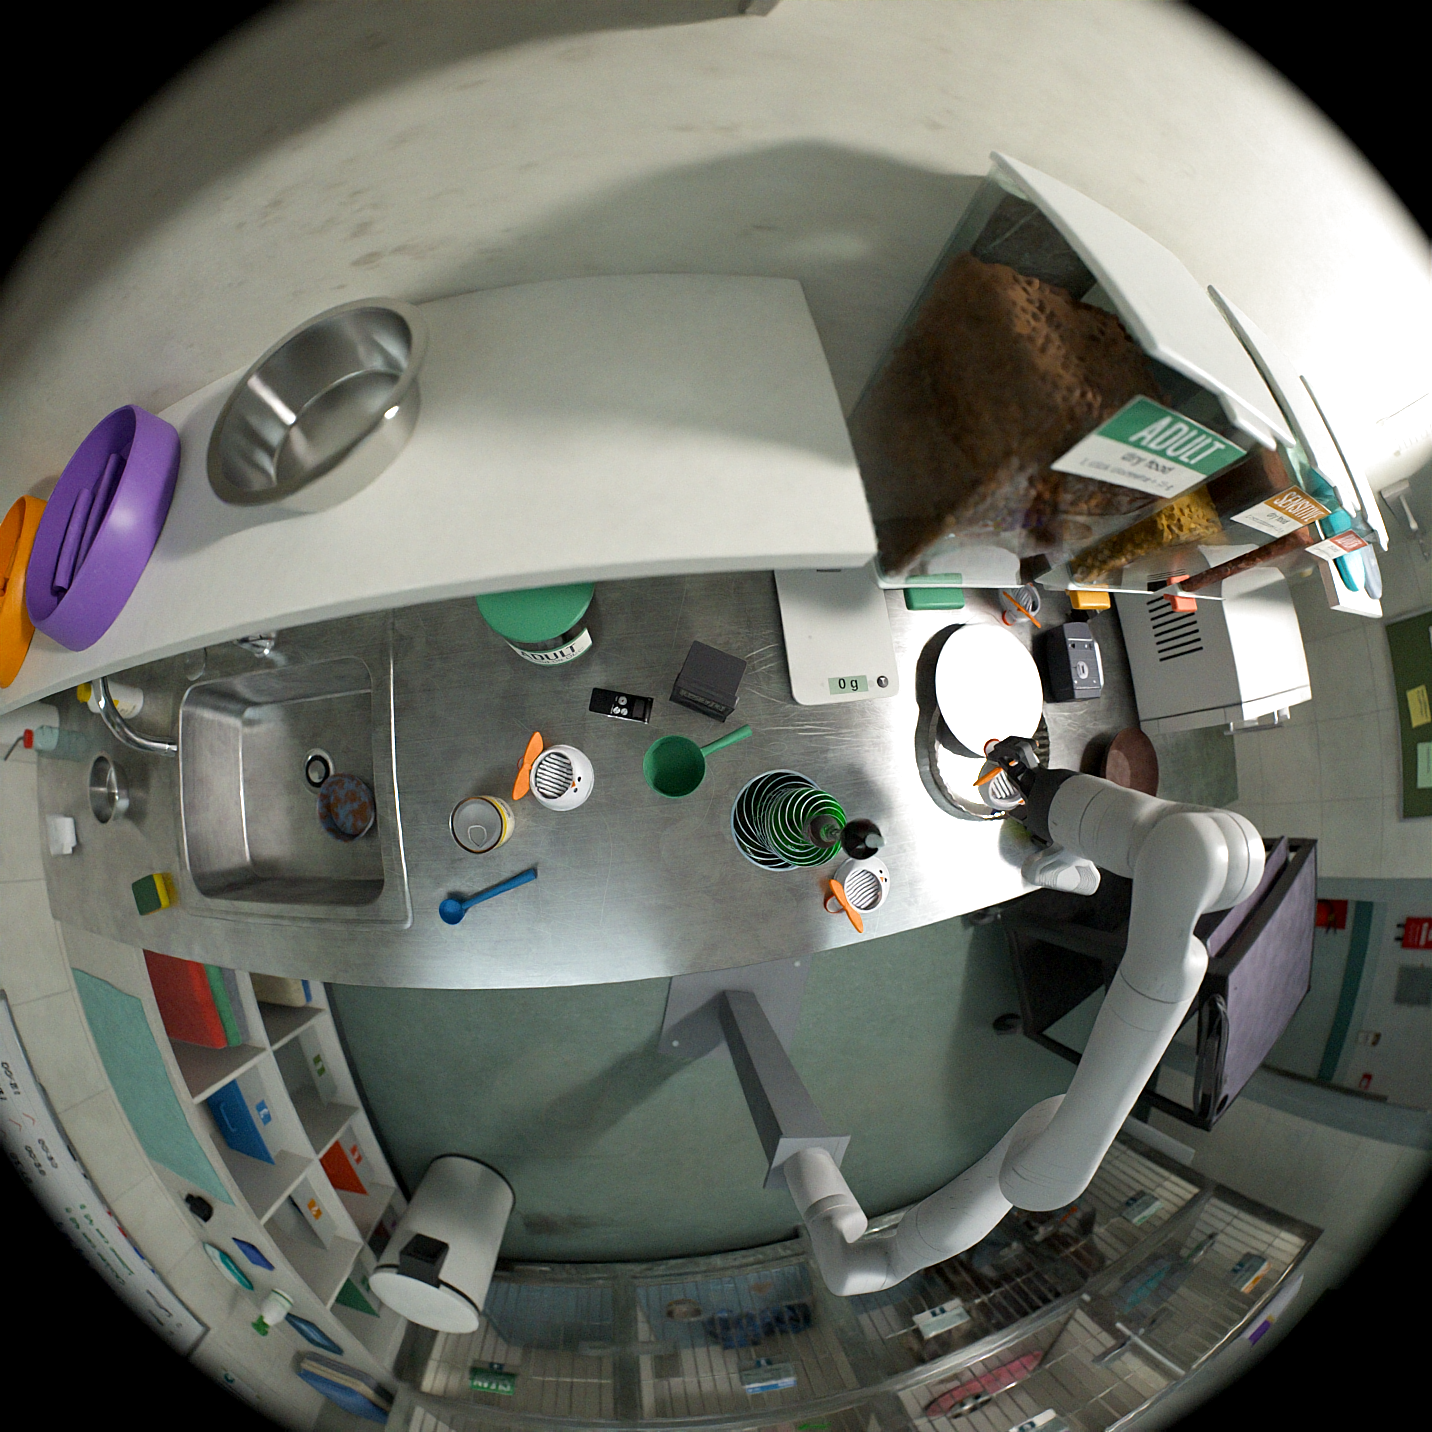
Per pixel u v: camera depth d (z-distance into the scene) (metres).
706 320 0.276
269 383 0.192
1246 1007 0.657
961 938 1.658
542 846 0.659
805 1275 1.140
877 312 0.331
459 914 0.625
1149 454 0.204
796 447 0.268
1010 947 1.508
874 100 0.138
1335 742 0.952
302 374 0.209
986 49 0.079
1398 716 0.648
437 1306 0.581
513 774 0.667
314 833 0.750
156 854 0.529
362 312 0.196
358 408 0.234
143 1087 0.411
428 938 0.614
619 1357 0.674
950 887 0.733
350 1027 1.294
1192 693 0.687
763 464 0.264
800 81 0.129
